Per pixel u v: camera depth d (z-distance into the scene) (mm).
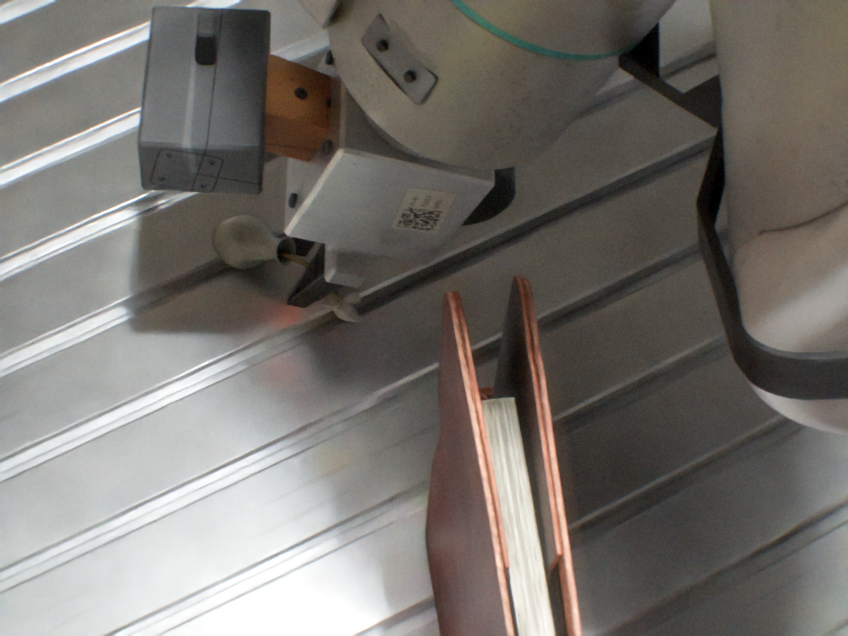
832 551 667
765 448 690
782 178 383
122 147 761
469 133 533
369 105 542
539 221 751
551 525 428
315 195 601
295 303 702
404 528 673
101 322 728
